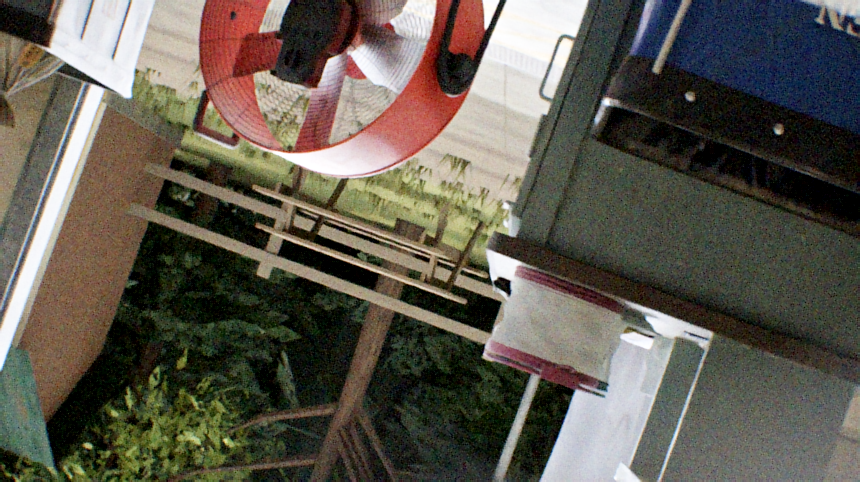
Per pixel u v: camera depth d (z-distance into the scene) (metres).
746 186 2.968
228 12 4.920
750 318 3.051
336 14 4.627
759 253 3.056
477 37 4.683
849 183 2.485
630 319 3.263
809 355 3.005
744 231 3.059
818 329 3.047
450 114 4.691
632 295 3.019
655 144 2.975
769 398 3.033
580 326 3.229
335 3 4.627
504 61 7.513
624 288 3.020
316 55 4.632
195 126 4.810
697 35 2.513
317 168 4.778
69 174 7.519
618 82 2.530
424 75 4.539
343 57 4.747
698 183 3.065
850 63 2.510
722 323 3.012
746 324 3.010
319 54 4.635
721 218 3.061
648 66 2.511
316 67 4.635
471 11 4.666
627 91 2.511
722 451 3.031
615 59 3.080
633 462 3.682
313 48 4.630
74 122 7.353
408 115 4.586
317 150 4.589
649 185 3.068
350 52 4.773
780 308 3.051
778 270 3.054
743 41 2.511
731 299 3.054
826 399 3.030
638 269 3.061
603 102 2.567
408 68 4.660
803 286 3.051
